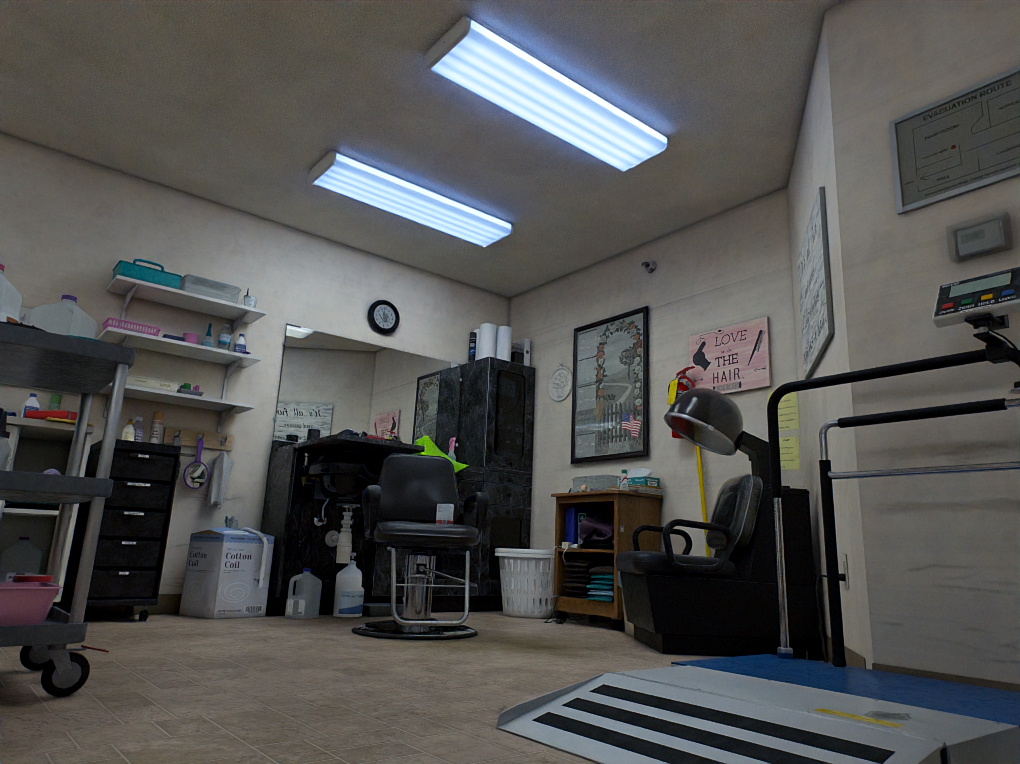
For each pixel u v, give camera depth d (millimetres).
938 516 2086
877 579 2184
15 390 3583
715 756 1270
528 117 3263
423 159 3785
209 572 3719
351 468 3797
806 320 3158
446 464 3748
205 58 3084
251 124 3543
